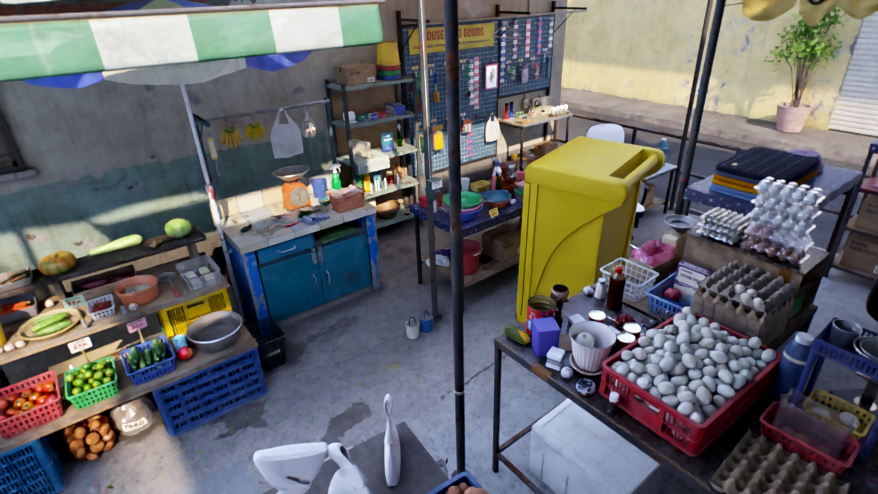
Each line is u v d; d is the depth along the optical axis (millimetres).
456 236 2039
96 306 3090
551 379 2118
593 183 3130
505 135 6434
